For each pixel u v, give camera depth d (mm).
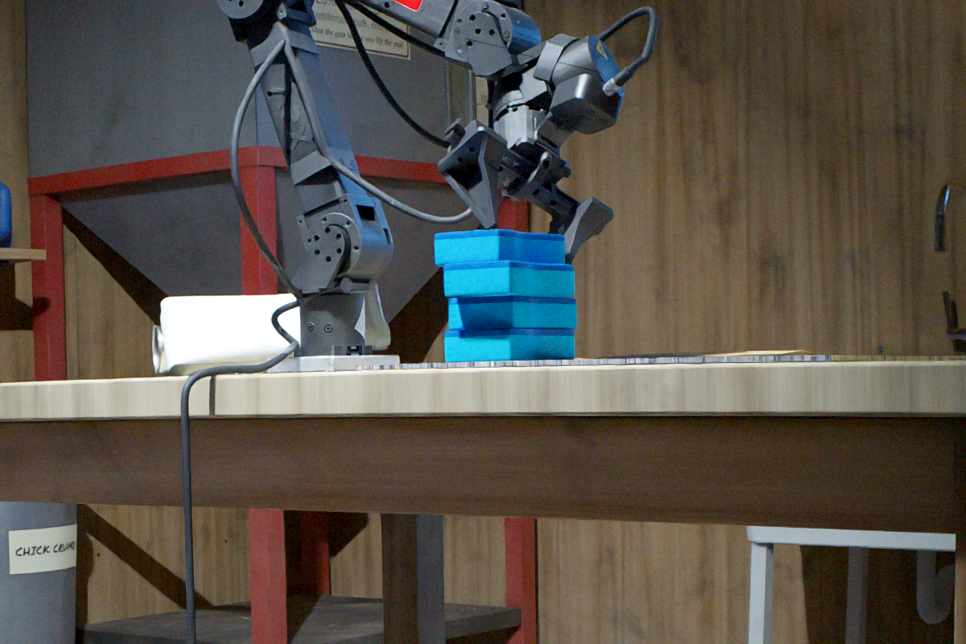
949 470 1319
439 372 1560
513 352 1566
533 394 1502
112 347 4514
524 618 4542
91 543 4503
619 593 4487
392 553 2649
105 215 4207
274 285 3852
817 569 4144
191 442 1800
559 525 4577
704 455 1448
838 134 3993
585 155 4416
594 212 1664
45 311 4245
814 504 1392
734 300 4206
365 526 4968
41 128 4198
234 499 1771
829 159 4014
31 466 1951
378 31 4035
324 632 4189
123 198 4130
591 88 1609
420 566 2630
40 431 1937
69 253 4398
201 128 3883
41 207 4222
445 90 4213
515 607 4549
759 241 4148
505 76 1720
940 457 1322
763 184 4125
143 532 4623
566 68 1668
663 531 4391
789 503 1405
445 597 4823
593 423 1510
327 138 1810
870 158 3951
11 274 4277
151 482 1840
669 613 4403
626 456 1494
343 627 4266
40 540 3847
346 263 1803
